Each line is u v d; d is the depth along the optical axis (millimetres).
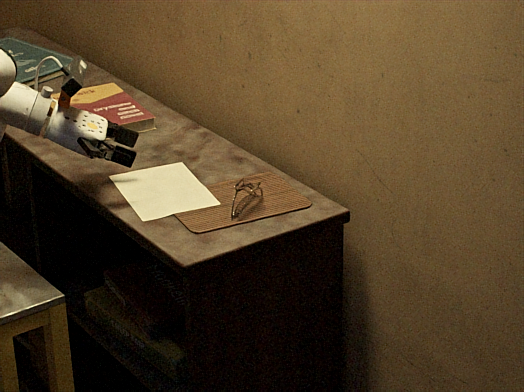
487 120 1920
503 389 2057
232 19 2455
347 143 2244
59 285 2746
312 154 2347
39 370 3012
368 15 2096
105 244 2798
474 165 1973
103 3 2905
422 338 2209
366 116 2176
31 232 2977
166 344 2424
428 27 1978
